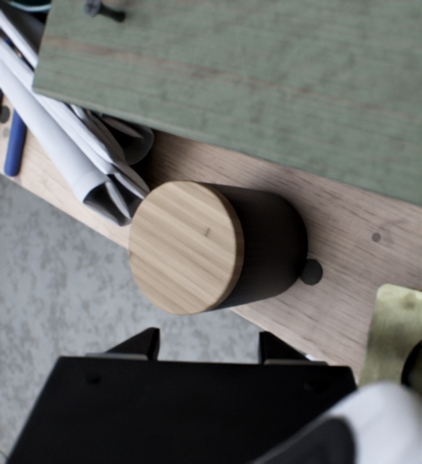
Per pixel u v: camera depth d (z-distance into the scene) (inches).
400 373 12.13
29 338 73.67
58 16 10.13
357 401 4.44
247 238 14.46
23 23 17.60
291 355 10.52
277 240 15.75
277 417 8.09
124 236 20.60
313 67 7.94
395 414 4.04
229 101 8.53
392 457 3.79
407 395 4.20
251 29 8.37
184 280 14.63
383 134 7.51
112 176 19.94
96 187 20.35
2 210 76.09
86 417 7.77
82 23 9.86
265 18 8.27
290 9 8.10
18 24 17.66
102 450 7.18
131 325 66.06
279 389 8.74
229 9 8.54
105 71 9.60
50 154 16.96
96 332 68.44
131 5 9.37
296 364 9.42
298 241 16.87
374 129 7.56
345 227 16.99
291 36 8.09
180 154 19.56
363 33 7.63
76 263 69.89
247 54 8.40
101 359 9.16
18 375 74.71
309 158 7.96
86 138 15.88
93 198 18.25
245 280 14.72
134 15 9.34
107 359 9.18
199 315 61.97
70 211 21.79
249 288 15.17
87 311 69.08
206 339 61.58
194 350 62.25
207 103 8.69
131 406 8.09
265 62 8.27
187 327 62.65
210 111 8.67
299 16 8.04
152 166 20.07
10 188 75.39
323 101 7.88
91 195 18.26
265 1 8.28
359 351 16.77
